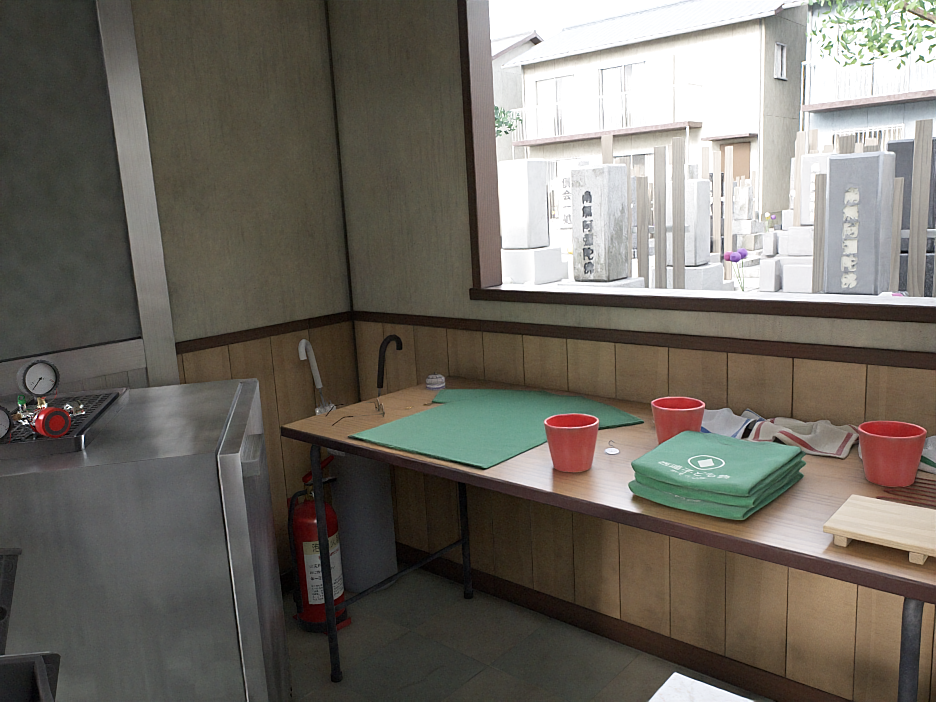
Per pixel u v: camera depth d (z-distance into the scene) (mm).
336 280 2674
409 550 2755
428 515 2662
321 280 2626
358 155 2574
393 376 2652
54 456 1341
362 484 2509
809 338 1721
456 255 2367
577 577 2277
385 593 2574
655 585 2103
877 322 1624
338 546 2364
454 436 1801
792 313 1726
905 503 1298
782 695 1910
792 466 1393
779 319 1757
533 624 2335
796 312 1720
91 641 1329
